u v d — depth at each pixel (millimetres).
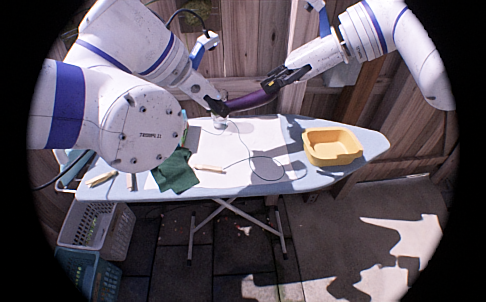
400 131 1143
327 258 1175
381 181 1587
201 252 1218
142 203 1486
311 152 564
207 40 364
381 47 273
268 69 813
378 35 260
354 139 602
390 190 1519
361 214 1381
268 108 959
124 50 259
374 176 1509
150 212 1415
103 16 221
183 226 1343
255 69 809
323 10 294
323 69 329
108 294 996
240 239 1279
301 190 551
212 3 605
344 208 1423
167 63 318
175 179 557
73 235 1051
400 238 1227
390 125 927
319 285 1065
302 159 623
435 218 1299
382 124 924
